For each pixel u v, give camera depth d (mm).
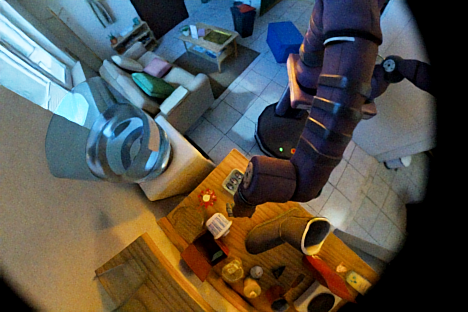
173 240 479
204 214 545
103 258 234
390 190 672
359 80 100
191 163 586
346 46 105
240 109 1620
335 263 280
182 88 1174
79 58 1907
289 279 322
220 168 608
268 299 288
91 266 195
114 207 424
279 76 1632
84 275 166
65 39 1601
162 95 1198
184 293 144
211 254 459
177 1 2447
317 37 247
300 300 245
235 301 307
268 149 1129
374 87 316
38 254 130
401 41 280
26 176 225
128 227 393
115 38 2031
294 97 528
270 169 186
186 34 1809
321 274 215
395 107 493
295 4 2164
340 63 118
